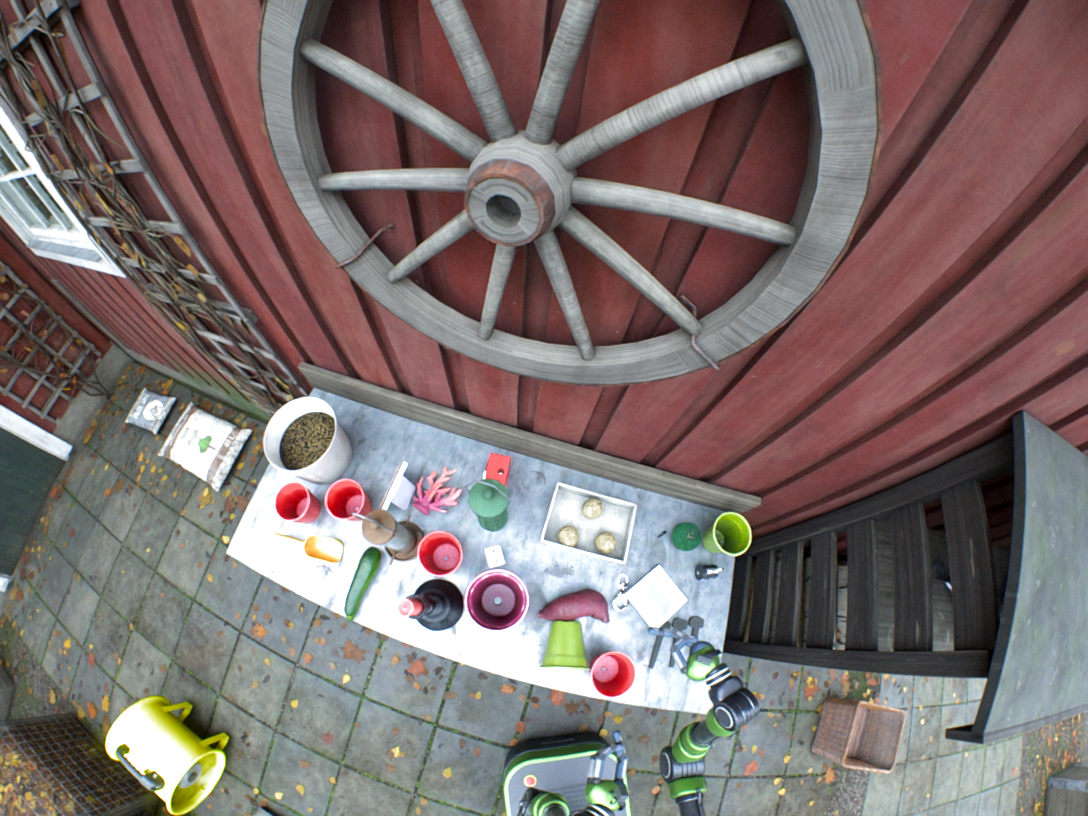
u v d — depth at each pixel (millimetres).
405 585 841
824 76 172
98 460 1501
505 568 895
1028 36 89
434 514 937
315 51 231
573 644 748
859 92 170
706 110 270
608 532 928
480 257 506
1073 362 286
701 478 982
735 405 638
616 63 255
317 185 374
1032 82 112
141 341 1402
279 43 213
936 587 709
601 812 491
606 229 418
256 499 876
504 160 284
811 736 1333
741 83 205
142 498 1477
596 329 576
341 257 472
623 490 1030
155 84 276
